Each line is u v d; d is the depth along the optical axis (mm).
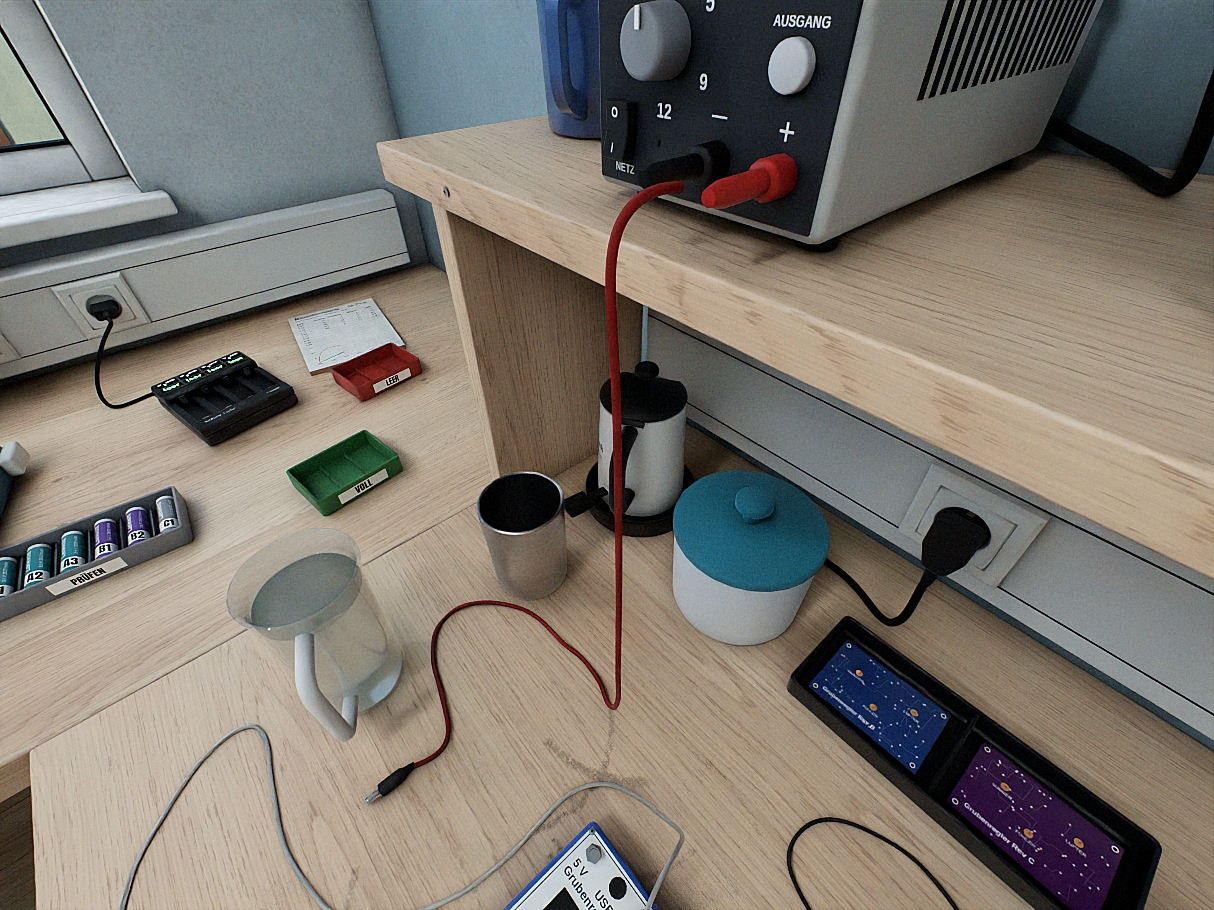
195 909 352
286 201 945
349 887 360
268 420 748
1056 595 401
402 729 436
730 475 504
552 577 512
